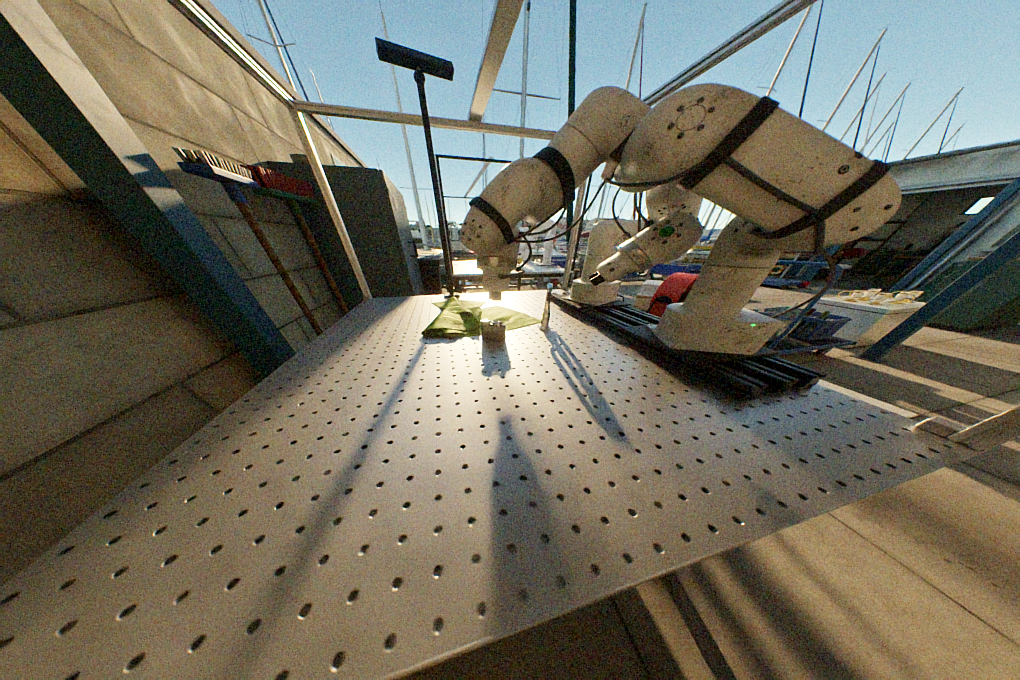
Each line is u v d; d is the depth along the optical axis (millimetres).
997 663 520
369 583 144
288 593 139
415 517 178
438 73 553
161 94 600
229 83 826
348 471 213
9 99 349
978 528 766
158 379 505
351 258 761
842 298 2092
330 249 1189
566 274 981
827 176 196
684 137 203
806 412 290
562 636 553
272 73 1054
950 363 1821
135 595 138
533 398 314
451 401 307
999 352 2010
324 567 150
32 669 114
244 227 792
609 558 155
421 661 117
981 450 235
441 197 1716
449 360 414
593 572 156
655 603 604
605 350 456
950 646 541
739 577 652
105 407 424
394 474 211
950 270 3700
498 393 324
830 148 189
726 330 360
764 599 612
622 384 346
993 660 523
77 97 369
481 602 137
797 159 194
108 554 156
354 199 1089
